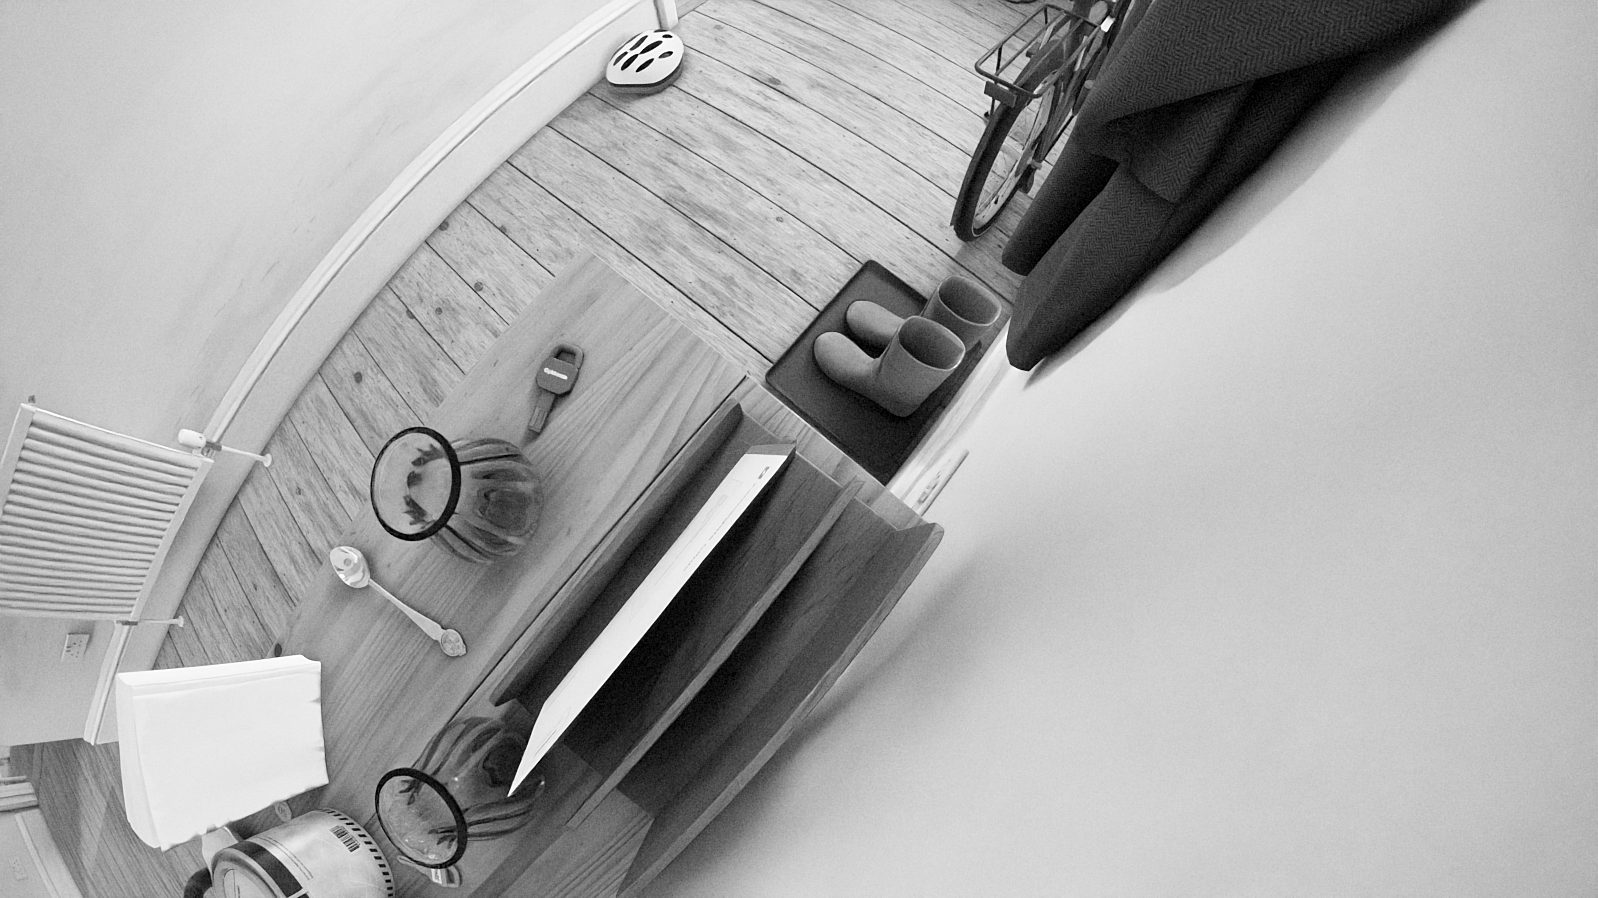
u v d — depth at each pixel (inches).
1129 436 9.56
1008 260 25.36
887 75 56.22
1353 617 2.55
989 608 10.38
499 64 45.89
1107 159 17.01
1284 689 2.84
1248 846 2.14
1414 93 3.58
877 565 11.69
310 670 12.43
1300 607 3.21
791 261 50.31
